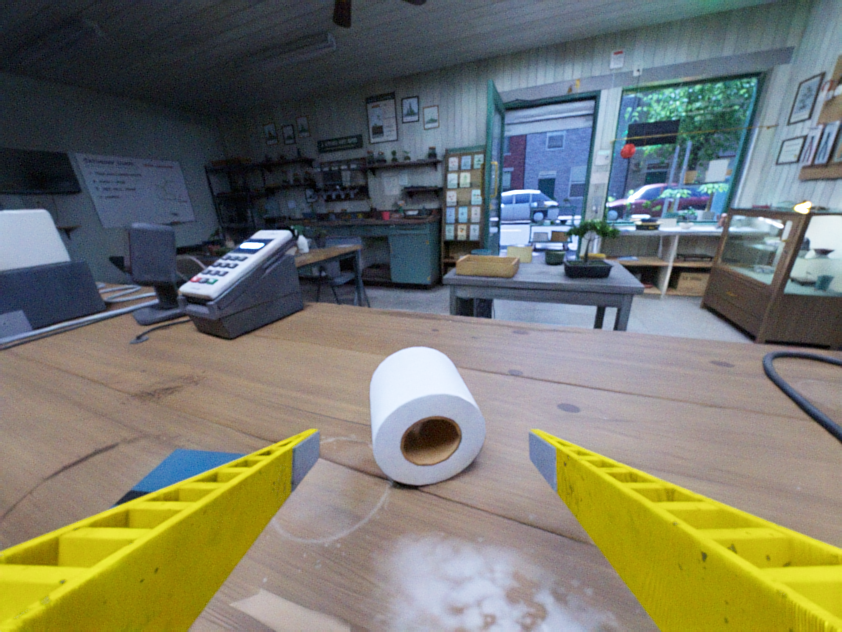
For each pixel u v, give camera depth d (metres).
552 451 0.116
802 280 2.065
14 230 0.483
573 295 1.364
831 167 2.077
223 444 0.238
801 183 2.354
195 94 3.852
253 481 0.089
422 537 0.165
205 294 0.403
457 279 1.532
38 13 2.131
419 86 3.634
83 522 0.060
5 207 3.001
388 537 0.166
